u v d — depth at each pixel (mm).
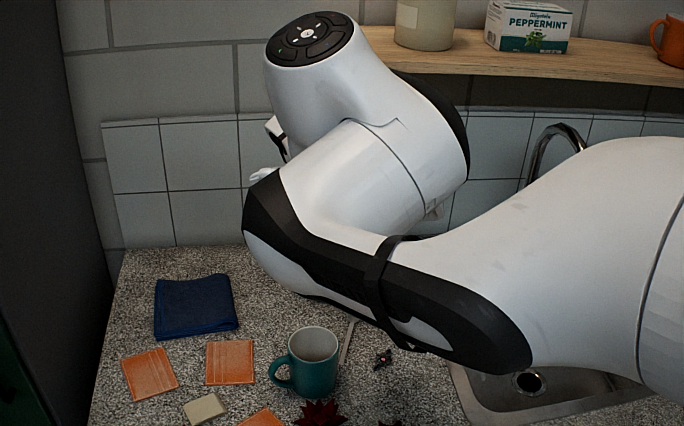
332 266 309
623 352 198
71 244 942
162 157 1042
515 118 1112
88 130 992
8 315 655
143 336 949
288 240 346
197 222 1140
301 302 1051
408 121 383
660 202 184
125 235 1130
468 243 248
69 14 859
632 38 1049
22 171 730
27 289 729
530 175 1072
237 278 1096
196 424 802
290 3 923
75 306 940
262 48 963
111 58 921
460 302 237
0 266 644
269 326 994
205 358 920
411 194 384
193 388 865
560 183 230
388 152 377
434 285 249
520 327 229
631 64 917
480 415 848
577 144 888
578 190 218
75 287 949
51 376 785
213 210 1130
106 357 899
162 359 905
